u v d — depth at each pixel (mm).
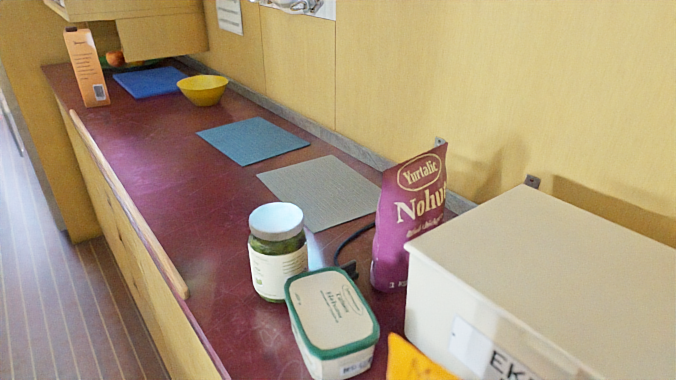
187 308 602
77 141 1615
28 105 1834
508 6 621
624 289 422
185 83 1377
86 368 1553
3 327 1719
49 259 2088
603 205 598
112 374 1531
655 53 498
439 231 506
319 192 874
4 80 1795
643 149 537
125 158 1021
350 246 725
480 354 443
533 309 399
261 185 908
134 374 1531
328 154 1042
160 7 1428
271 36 1194
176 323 873
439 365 300
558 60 588
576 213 541
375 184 912
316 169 964
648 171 540
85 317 1764
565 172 628
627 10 507
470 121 737
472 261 459
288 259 561
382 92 895
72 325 1727
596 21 536
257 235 552
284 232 544
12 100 1839
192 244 729
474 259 462
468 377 474
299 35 1080
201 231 762
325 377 488
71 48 1245
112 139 1120
